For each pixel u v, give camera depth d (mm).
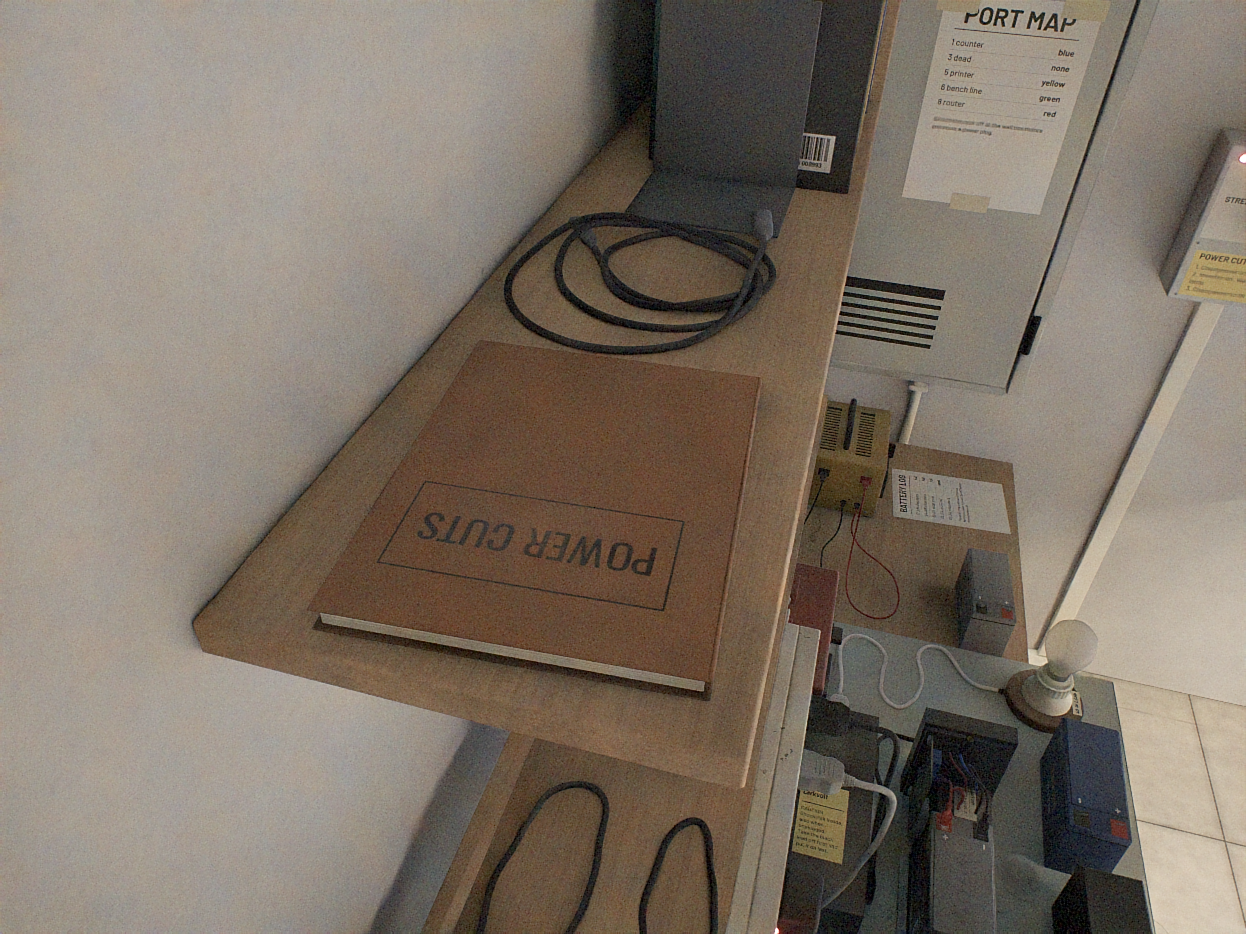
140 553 322
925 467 1858
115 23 269
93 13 261
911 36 959
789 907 675
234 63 321
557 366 480
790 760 767
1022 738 1214
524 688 334
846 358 1196
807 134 684
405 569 362
